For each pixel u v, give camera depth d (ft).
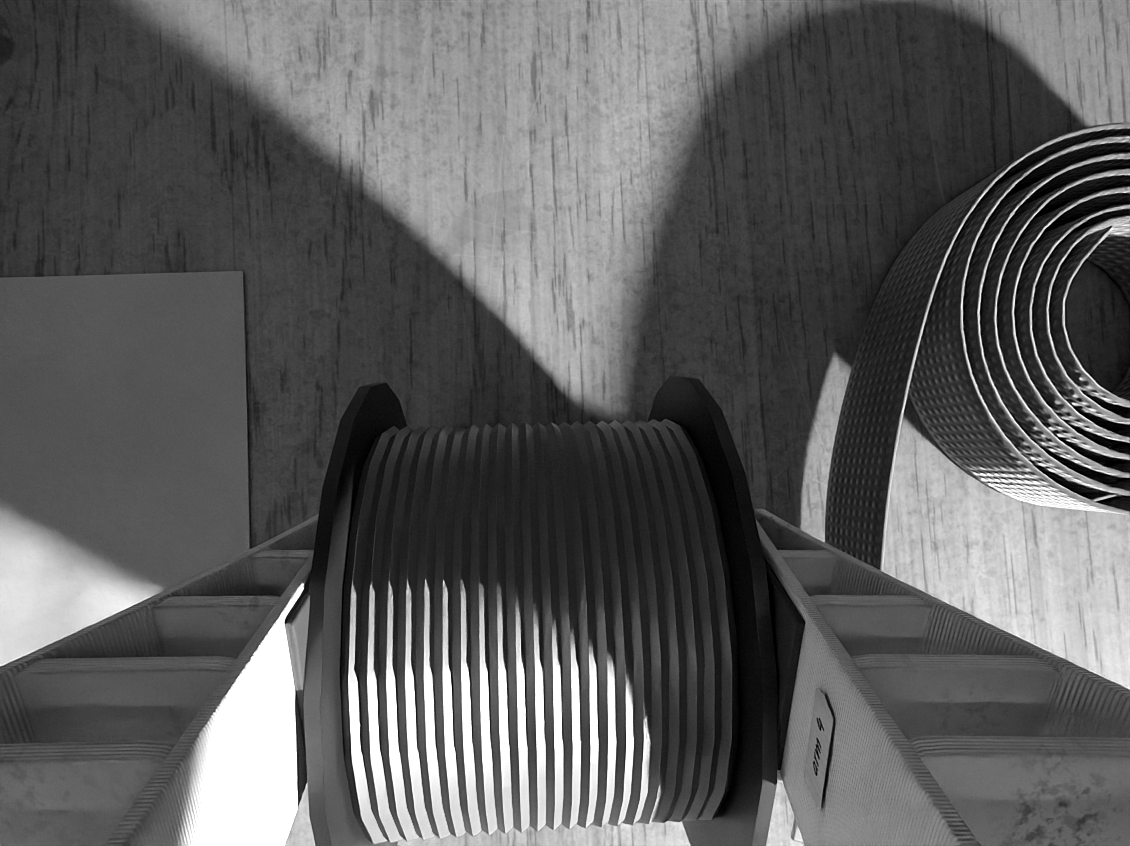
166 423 0.551
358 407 0.354
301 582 0.283
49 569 0.540
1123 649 0.599
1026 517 0.599
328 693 0.285
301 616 0.272
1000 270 0.519
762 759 0.290
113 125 0.564
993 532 0.596
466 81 0.585
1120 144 0.541
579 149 0.589
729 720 0.317
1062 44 0.624
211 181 0.566
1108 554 0.602
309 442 0.561
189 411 0.553
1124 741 0.206
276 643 0.256
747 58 0.604
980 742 0.204
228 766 0.219
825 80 0.608
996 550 0.596
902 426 0.596
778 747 0.291
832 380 0.594
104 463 0.547
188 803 0.195
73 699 0.235
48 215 0.556
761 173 0.599
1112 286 0.616
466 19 0.588
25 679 0.232
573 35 0.594
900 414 0.502
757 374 0.590
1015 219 0.542
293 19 0.578
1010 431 0.522
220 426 0.554
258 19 0.576
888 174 0.607
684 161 0.595
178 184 0.565
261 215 0.568
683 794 0.335
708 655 0.315
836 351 0.595
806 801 0.267
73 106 0.562
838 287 0.599
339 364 0.566
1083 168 0.546
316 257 0.569
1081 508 0.545
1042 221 0.534
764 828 0.303
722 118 0.599
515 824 0.348
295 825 0.545
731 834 0.337
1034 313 0.530
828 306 0.597
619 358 0.582
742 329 0.591
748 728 0.306
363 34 0.582
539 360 0.577
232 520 0.551
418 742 0.310
